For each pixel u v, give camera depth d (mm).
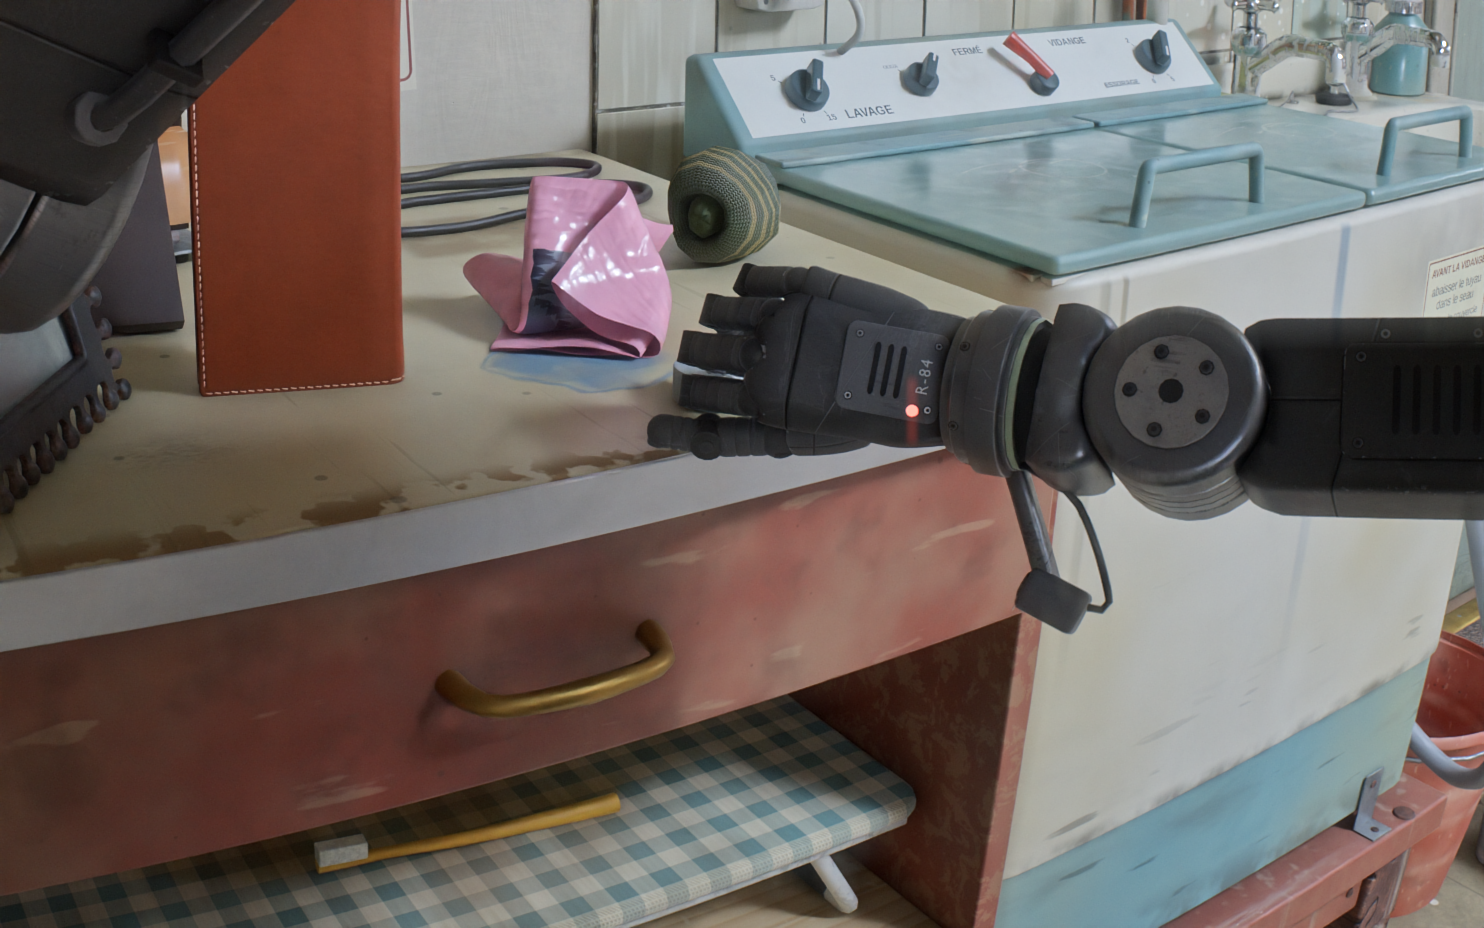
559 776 905
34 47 315
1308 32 1655
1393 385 481
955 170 1080
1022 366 609
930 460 726
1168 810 1000
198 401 703
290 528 574
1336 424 488
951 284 875
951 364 575
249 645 584
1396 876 1165
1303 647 1039
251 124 696
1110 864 980
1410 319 490
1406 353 484
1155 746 972
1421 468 465
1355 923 1153
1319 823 1112
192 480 616
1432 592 1122
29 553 546
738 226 898
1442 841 1365
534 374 739
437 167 1189
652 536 660
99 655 558
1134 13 1515
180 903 778
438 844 826
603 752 931
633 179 1147
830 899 885
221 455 642
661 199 1086
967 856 839
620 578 656
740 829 845
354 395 713
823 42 1346
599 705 661
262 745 593
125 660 563
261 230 703
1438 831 1358
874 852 918
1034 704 905
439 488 611
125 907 771
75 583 535
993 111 1244
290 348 714
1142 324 535
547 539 618
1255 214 940
